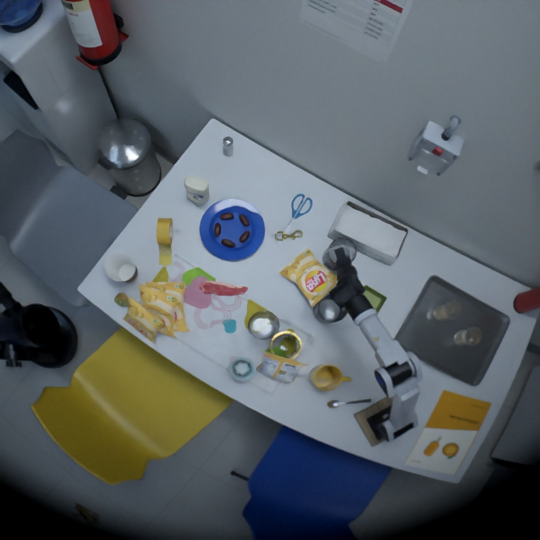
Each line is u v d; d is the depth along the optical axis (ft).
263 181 4.523
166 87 5.164
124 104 6.523
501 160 2.844
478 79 2.498
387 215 4.403
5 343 3.920
